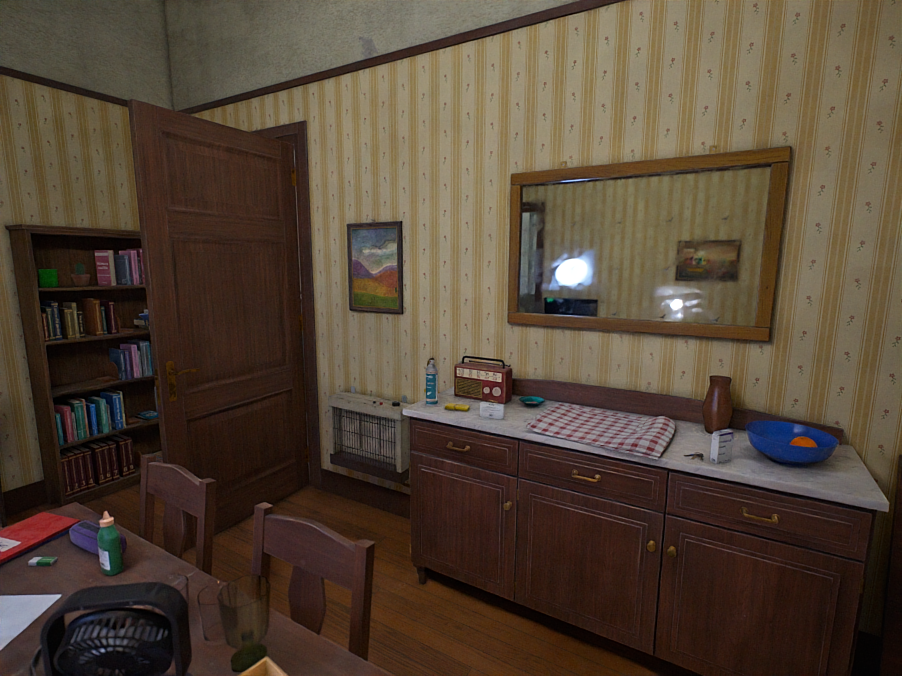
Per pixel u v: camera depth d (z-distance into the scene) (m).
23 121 2.846
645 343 2.092
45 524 1.416
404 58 2.511
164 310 2.370
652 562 1.699
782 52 1.718
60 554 1.307
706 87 1.849
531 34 2.159
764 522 1.496
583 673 1.829
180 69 3.464
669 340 2.040
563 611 1.907
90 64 3.110
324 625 2.065
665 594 1.691
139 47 3.349
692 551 1.617
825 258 1.736
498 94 2.276
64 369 3.110
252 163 2.752
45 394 2.877
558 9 2.074
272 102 3.039
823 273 1.744
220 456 2.721
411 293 2.692
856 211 1.674
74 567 1.252
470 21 2.299
